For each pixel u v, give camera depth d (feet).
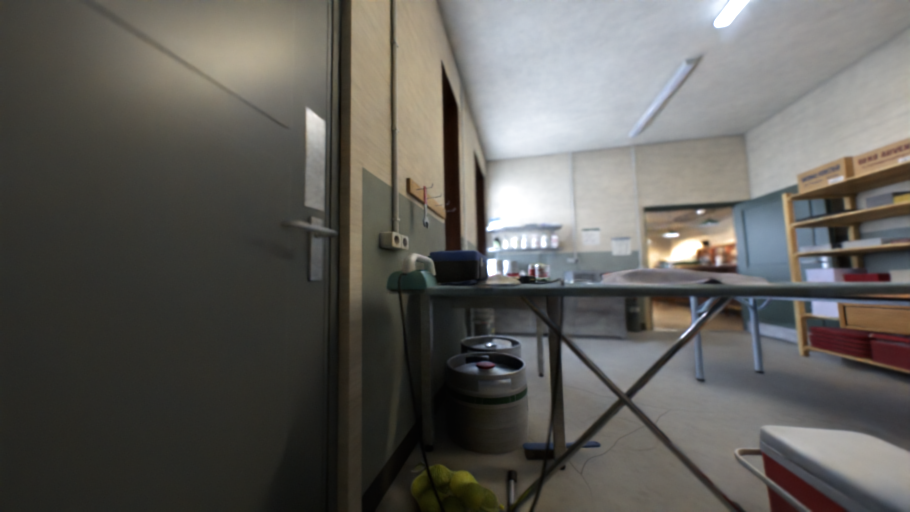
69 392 0.993
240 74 1.661
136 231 1.183
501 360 4.677
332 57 2.521
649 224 30.096
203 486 1.391
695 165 11.619
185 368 1.336
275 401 1.810
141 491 1.168
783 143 9.679
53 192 0.976
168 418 1.265
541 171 13.022
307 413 2.081
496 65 7.524
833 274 7.026
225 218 1.545
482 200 12.997
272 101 1.874
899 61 6.699
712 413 4.575
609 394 5.357
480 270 3.960
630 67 7.652
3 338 0.871
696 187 11.558
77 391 1.011
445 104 7.504
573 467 3.317
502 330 10.916
